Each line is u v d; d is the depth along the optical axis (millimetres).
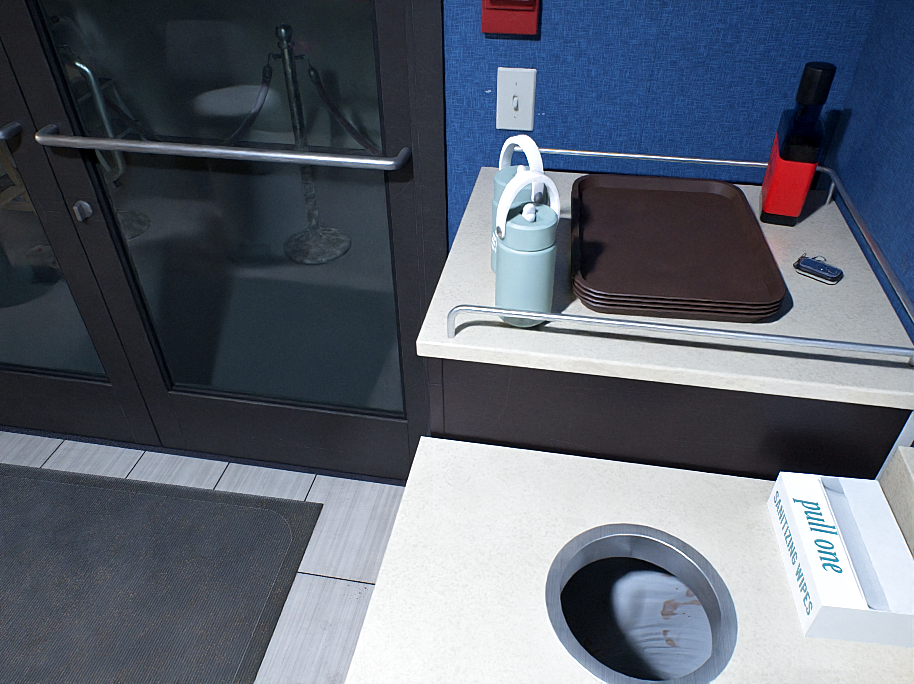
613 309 886
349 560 1889
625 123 1248
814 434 840
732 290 897
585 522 842
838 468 867
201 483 2106
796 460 871
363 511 2020
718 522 841
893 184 951
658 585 979
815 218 1101
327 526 1979
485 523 841
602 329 871
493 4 1137
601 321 804
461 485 888
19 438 2260
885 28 1030
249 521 1985
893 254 929
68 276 1825
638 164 1290
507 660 707
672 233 1017
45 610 1768
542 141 1295
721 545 815
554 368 841
